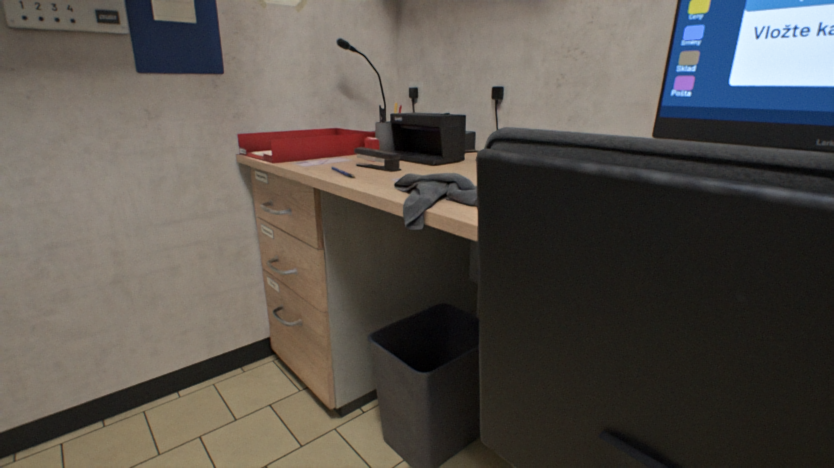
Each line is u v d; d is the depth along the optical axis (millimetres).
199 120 1259
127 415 1289
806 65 647
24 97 996
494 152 426
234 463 1126
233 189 1370
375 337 1142
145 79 1147
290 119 1439
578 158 382
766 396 296
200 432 1229
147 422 1263
